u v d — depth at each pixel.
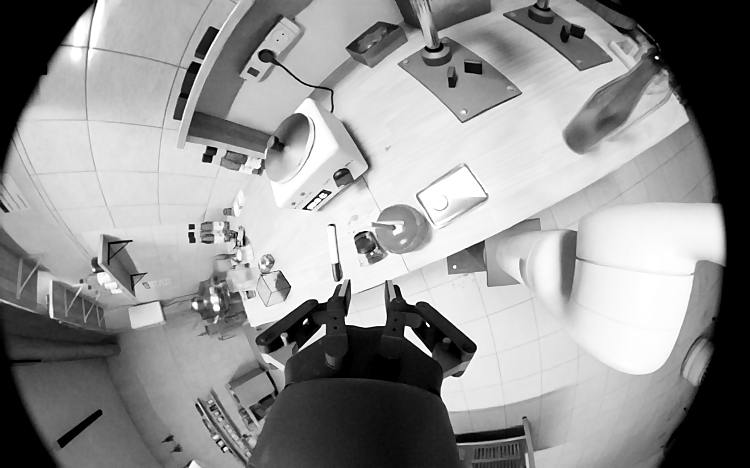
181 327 2.249
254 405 2.650
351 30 0.209
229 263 1.426
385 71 0.259
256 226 0.592
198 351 2.337
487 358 0.918
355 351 0.083
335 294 0.149
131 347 1.227
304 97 0.388
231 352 2.905
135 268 0.587
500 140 0.187
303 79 0.325
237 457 1.548
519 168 0.181
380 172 0.312
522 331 0.781
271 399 2.662
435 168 0.257
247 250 0.617
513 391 0.784
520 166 0.179
